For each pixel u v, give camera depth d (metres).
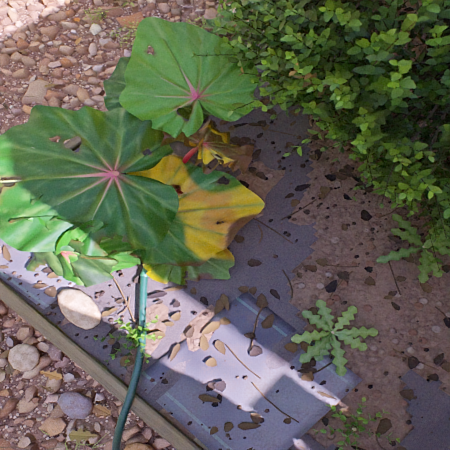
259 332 0.778
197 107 0.676
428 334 0.783
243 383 0.744
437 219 0.612
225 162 0.673
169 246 0.735
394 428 0.723
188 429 0.715
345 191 0.897
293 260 0.834
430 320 0.792
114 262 0.691
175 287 0.808
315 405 0.730
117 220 0.650
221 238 0.733
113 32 1.165
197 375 0.749
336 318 0.795
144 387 0.742
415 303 0.807
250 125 0.954
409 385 0.742
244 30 0.569
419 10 0.397
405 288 0.809
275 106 0.981
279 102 0.570
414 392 0.740
